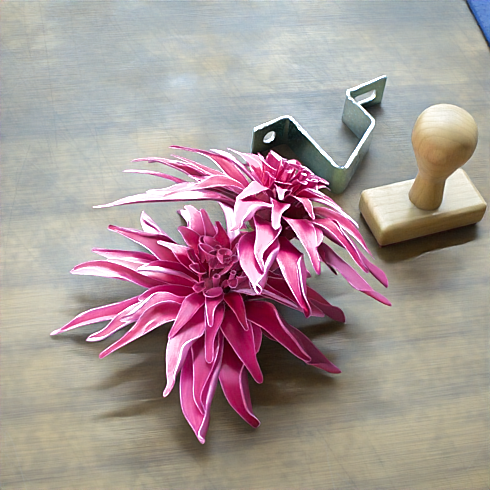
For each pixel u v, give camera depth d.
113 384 0.402
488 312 0.439
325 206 0.477
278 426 0.393
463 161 0.422
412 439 0.392
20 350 0.410
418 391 0.408
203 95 0.527
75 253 0.448
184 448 0.384
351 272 0.394
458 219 0.461
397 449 0.389
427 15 0.590
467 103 0.536
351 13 0.586
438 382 0.412
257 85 0.535
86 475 0.373
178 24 0.569
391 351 0.421
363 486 0.377
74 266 0.442
